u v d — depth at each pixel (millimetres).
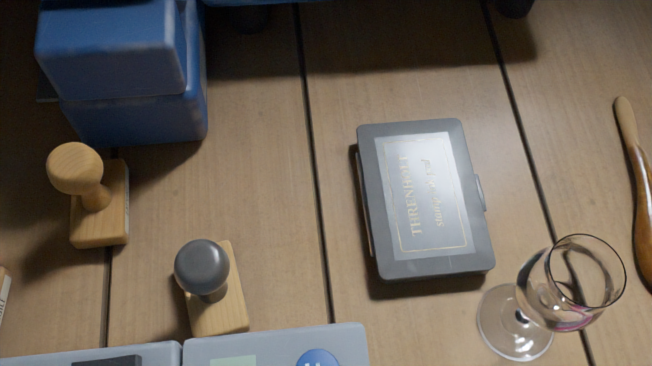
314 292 397
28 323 379
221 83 470
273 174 436
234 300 372
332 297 397
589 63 496
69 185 349
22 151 435
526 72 489
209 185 429
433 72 485
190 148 442
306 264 406
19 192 420
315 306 393
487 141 457
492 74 487
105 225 391
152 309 387
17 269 395
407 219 406
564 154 455
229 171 435
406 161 426
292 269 404
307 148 447
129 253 404
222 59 481
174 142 435
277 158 442
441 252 396
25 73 466
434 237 401
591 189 442
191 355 288
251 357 289
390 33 501
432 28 506
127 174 418
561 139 461
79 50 336
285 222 419
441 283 404
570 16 519
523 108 473
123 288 393
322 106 465
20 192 420
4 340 374
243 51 485
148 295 391
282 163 440
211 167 436
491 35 509
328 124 458
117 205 398
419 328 390
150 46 340
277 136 450
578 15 520
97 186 374
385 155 428
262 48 488
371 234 407
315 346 293
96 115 391
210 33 492
